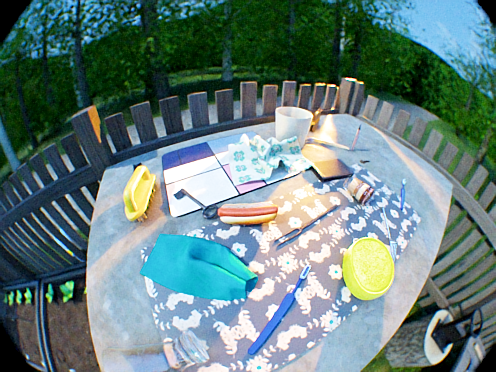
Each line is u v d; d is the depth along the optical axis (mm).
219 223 369
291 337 199
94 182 596
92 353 313
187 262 269
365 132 815
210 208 403
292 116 632
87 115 380
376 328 185
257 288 266
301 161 548
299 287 265
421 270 249
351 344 174
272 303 245
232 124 775
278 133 592
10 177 225
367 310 217
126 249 300
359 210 398
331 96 1004
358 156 608
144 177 415
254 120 818
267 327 210
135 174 364
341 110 1053
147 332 184
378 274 232
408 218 368
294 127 539
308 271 275
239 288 244
